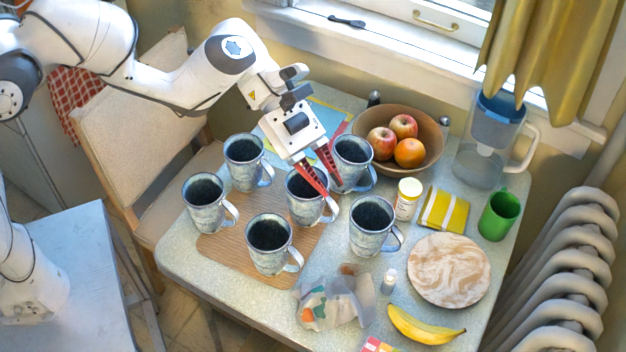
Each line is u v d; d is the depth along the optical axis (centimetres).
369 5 128.9
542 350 90.0
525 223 141.9
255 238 99.2
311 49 136.0
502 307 120.7
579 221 93.2
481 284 98.2
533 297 91.3
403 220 109.8
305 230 107.9
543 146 119.3
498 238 105.0
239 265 102.0
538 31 86.9
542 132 114.6
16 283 90.9
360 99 136.1
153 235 137.8
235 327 170.4
